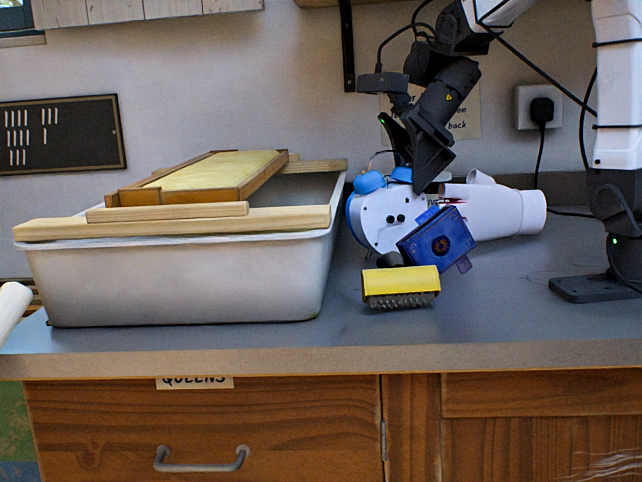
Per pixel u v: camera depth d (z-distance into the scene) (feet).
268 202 4.080
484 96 4.110
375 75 2.936
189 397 2.340
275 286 2.326
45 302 2.437
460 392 2.239
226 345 2.209
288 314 2.363
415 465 2.325
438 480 2.332
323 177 4.027
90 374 2.248
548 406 2.224
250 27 4.130
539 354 2.087
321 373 2.174
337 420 2.311
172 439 2.389
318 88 4.188
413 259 2.655
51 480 2.483
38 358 2.251
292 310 2.356
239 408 2.333
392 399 2.268
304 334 2.263
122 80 4.285
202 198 2.437
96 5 3.987
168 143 4.363
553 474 2.311
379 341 2.158
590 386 2.193
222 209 2.308
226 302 2.365
